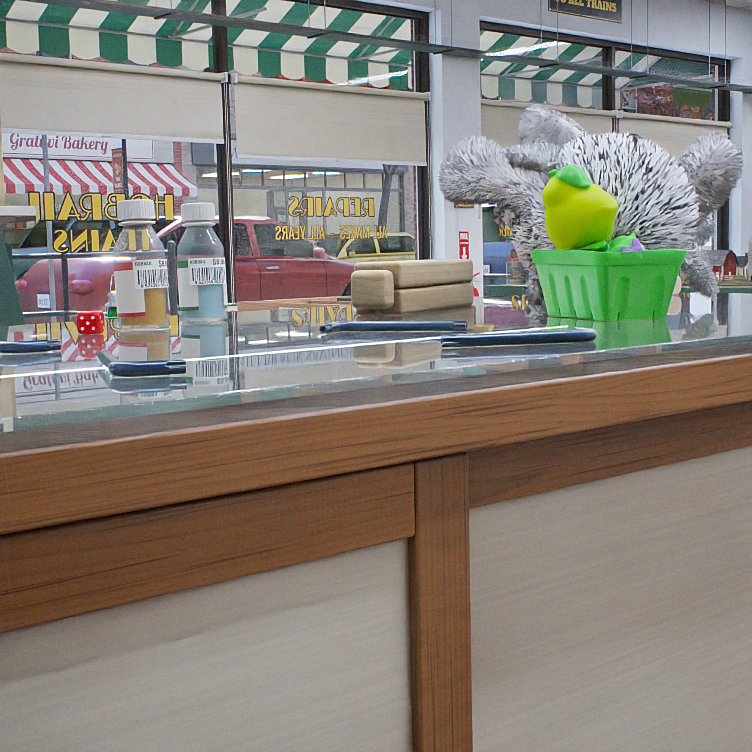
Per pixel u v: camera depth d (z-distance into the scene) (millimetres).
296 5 9059
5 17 8046
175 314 7765
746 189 11353
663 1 10322
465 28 8778
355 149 8302
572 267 864
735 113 11278
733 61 11248
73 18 8327
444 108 8689
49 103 6800
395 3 8364
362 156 8347
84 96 6939
